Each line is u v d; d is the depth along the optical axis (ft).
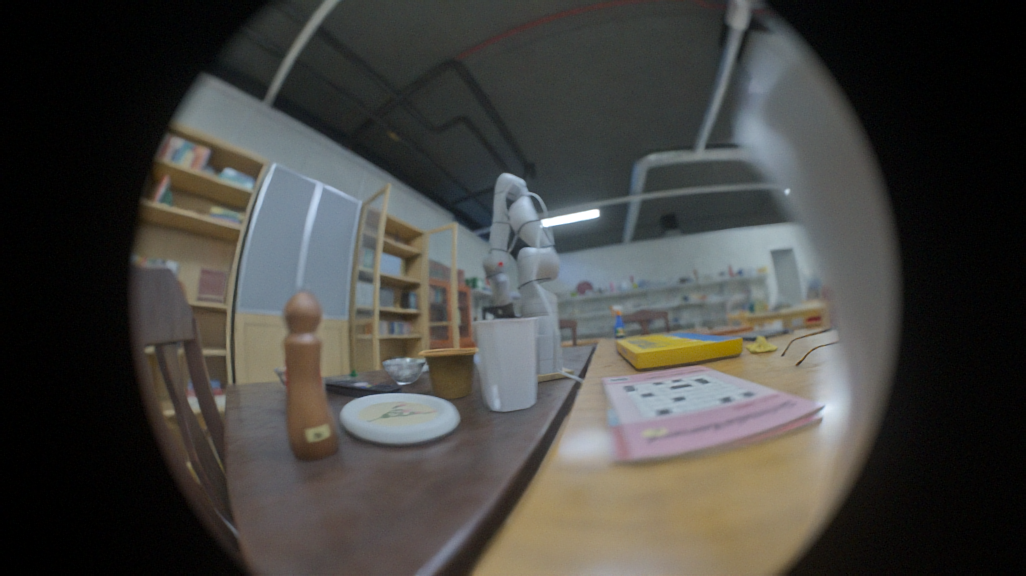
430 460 0.572
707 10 1.893
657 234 20.201
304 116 4.701
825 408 0.251
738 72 3.438
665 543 0.182
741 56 2.368
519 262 1.919
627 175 11.362
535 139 8.863
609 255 16.041
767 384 0.589
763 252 10.869
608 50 4.339
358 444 0.605
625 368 1.591
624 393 0.945
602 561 0.184
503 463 0.568
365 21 2.614
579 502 0.338
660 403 0.731
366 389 1.168
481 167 10.626
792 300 10.405
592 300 16.227
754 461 0.264
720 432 0.406
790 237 9.676
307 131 3.911
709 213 14.904
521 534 0.267
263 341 2.652
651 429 0.550
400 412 0.918
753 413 0.417
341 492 0.340
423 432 0.691
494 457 0.606
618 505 0.305
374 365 3.987
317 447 0.454
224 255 2.372
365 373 2.038
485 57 4.771
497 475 0.506
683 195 12.813
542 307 1.767
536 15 3.377
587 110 7.089
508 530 0.279
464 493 0.423
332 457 0.482
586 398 1.035
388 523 0.284
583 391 1.163
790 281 10.504
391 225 6.624
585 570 0.174
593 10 3.047
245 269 2.404
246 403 0.660
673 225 15.592
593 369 1.732
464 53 4.529
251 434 0.426
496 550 0.231
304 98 4.173
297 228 3.447
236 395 0.707
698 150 6.472
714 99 3.991
